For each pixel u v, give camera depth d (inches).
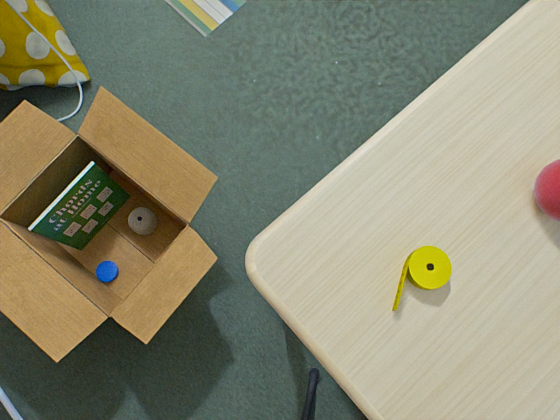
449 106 19.94
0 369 50.48
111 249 53.58
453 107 19.93
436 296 17.90
